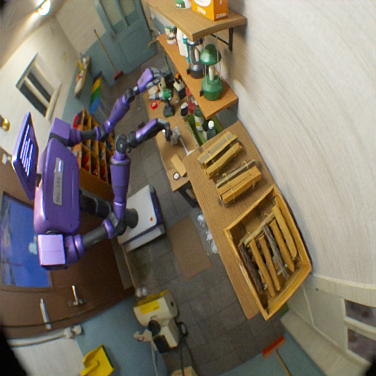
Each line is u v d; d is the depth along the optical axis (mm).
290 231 437
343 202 210
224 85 651
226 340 1177
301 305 801
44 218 353
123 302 1243
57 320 332
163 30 1419
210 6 283
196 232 1660
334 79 153
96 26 1698
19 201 362
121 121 2455
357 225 157
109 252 1402
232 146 595
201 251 1587
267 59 337
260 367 782
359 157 137
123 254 1668
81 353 357
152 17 1479
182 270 1546
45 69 851
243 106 616
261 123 529
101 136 1088
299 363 467
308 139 305
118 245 1649
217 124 987
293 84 285
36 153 385
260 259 399
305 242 443
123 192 768
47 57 822
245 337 1146
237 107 678
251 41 359
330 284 265
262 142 579
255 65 404
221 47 546
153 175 1989
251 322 1206
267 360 818
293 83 284
